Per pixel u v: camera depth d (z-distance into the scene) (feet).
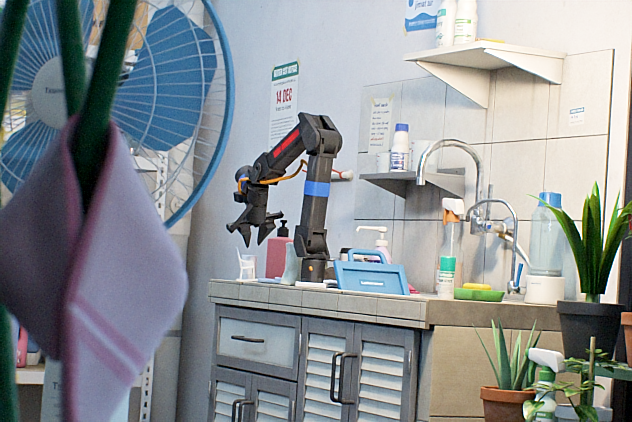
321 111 16.916
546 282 12.286
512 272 12.360
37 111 7.150
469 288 12.143
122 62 3.315
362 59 16.177
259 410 14.146
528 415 10.509
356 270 13.722
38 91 7.149
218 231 19.132
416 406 11.843
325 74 16.899
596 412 10.301
